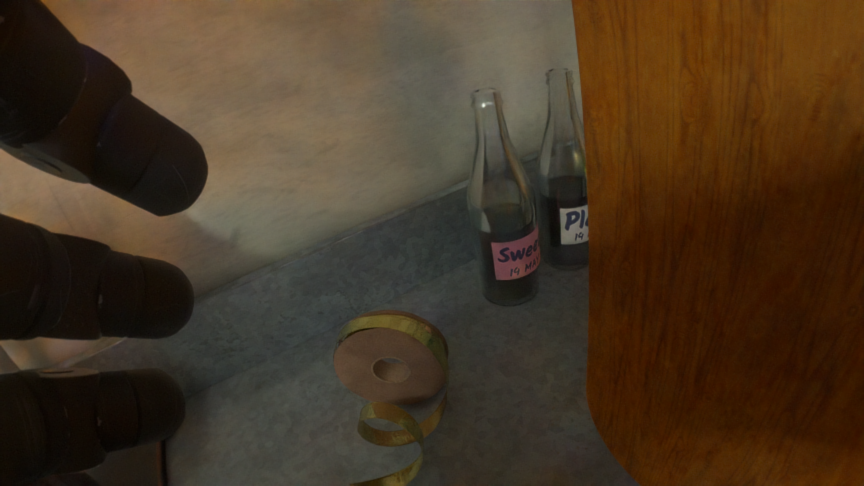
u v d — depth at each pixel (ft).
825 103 0.279
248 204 1.199
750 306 0.431
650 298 0.567
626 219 0.545
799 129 0.310
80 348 1.083
